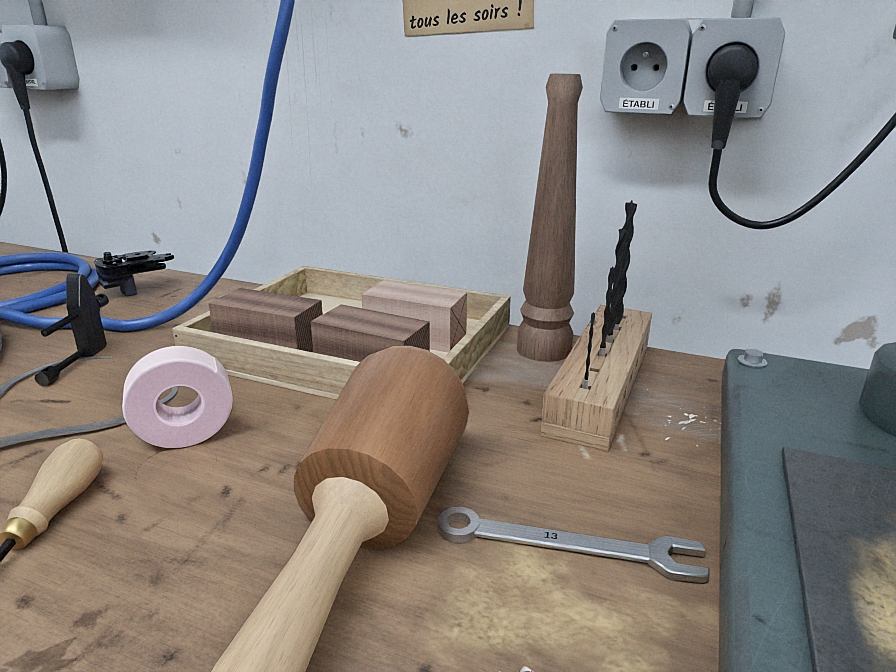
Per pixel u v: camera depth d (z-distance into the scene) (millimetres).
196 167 822
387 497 321
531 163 654
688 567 333
